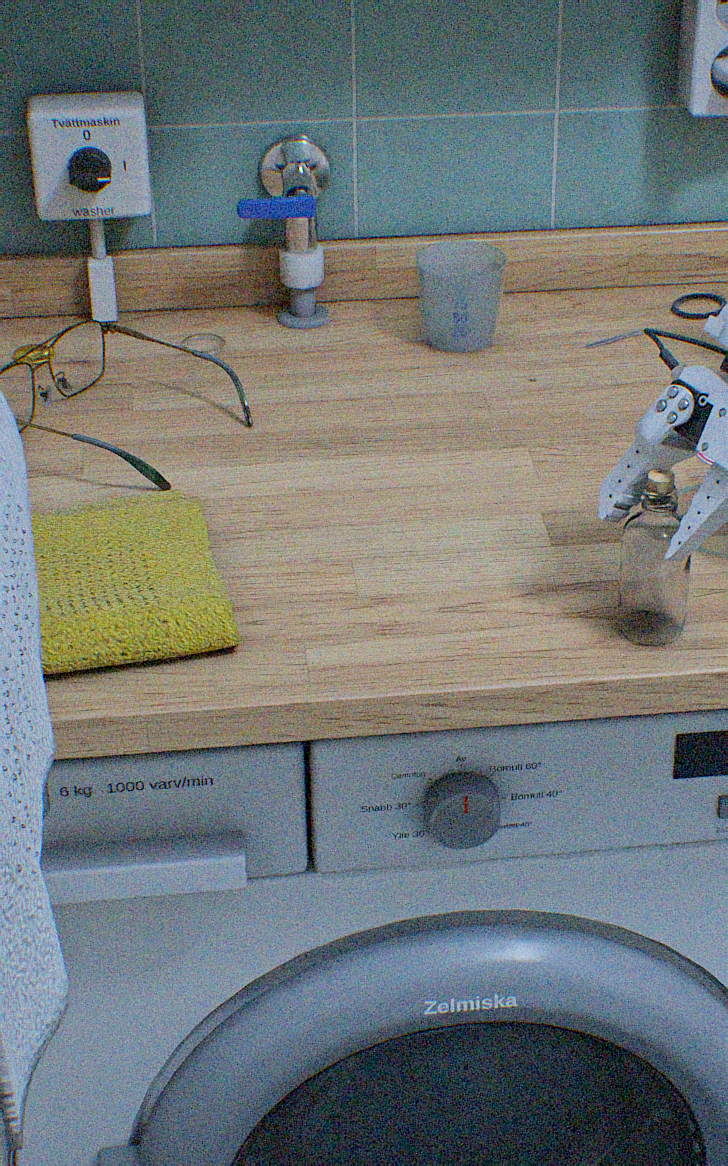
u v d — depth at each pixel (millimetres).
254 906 1300
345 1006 1303
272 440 1389
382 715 1155
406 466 1361
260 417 1416
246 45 1466
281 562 1261
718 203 1583
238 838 1254
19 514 797
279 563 1260
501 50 1494
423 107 1509
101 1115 1379
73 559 1224
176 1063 1374
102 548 1233
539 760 1263
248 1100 1329
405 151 1525
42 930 690
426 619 1211
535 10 1482
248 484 1340
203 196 1522
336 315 1551
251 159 1512
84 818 1239
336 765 1244
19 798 672
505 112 1520
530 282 1583
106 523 1253
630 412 1427
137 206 1475
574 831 1298
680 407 1121
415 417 1418
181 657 1176
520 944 1316
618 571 1257
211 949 1314
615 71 1515
